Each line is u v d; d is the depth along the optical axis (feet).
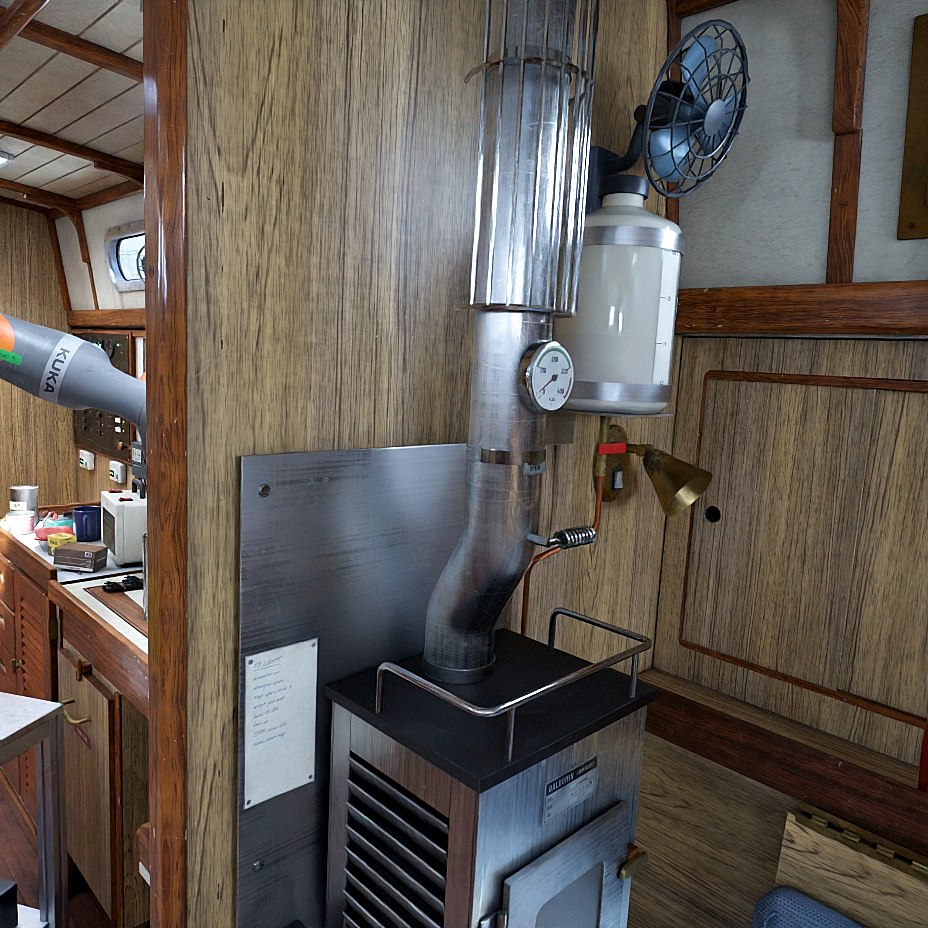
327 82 2.017
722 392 3.399
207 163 1.818
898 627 2.962
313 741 2.224
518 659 2.453
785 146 2.937
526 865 1.949
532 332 2.001
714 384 3.425
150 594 1.921
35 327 4.493
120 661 4.489
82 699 5.206
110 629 4.634
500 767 1.792
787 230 3.000
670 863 3.388
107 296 8.537
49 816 5.020
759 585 3.329
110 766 4.889
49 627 5.699
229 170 1.859
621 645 3.511
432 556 2.474
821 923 2.506
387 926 2.239
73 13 3.993
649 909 3.486
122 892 4.986
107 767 4.906
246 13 1.835
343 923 2.234
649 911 3.487
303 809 2.238
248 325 1.953
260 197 1.927
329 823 2.256
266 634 2.061
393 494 2.317
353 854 2.158
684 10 3.058
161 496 1.838
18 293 9.106
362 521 2.245
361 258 2.174
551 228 1.907
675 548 3.601
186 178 1.767
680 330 3.353
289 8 1.912
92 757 5.123
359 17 2.059
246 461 1.945
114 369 4.565
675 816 3.354
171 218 1.750
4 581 6.659
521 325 1.990
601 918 2.206
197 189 1.809
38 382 4.483
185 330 1.813
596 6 1.948
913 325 2.676
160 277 1.763
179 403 1.825
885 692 3.011
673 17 3.081
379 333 2.258
